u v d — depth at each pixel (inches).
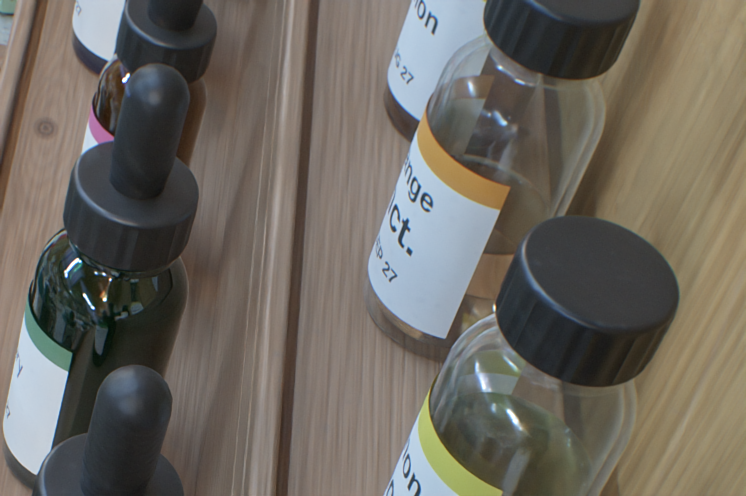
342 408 14.40
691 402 13.59
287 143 15.82
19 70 19.62
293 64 16.52
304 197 15.86
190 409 17.47
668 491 13.69
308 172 16.08
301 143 16.30
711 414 13.15
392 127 16.71
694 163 14.53
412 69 16.22
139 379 11.78
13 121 19.48
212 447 16.16
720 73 14.35
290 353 14.66
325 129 16.49
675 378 14.01
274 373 14.09
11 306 17.81
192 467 17.02
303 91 16.35
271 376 14.06
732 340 13.04
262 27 19.20
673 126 15.21
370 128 16.63
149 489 12.60
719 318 13.36
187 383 17.67
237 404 14.99
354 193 16.03
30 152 19.24
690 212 14.40
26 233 18.48
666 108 15.48
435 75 16.05
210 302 18.41
